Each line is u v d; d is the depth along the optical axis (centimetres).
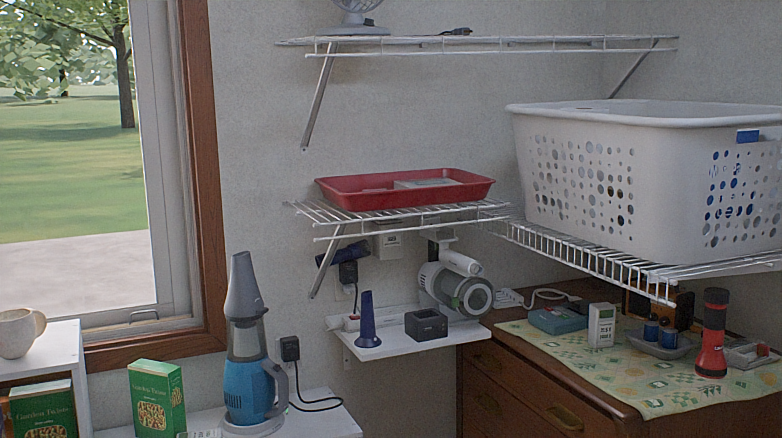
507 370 187.8
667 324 181.2
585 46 215.9
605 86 219.8
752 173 140.7
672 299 180.3
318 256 191.9
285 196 188.6
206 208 179.6
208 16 172.6
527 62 209.1
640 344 168.3
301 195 190.2
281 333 195.5
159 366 170.7
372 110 193.4
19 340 146.6
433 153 202.9
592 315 172.0
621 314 195.2
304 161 188.7
